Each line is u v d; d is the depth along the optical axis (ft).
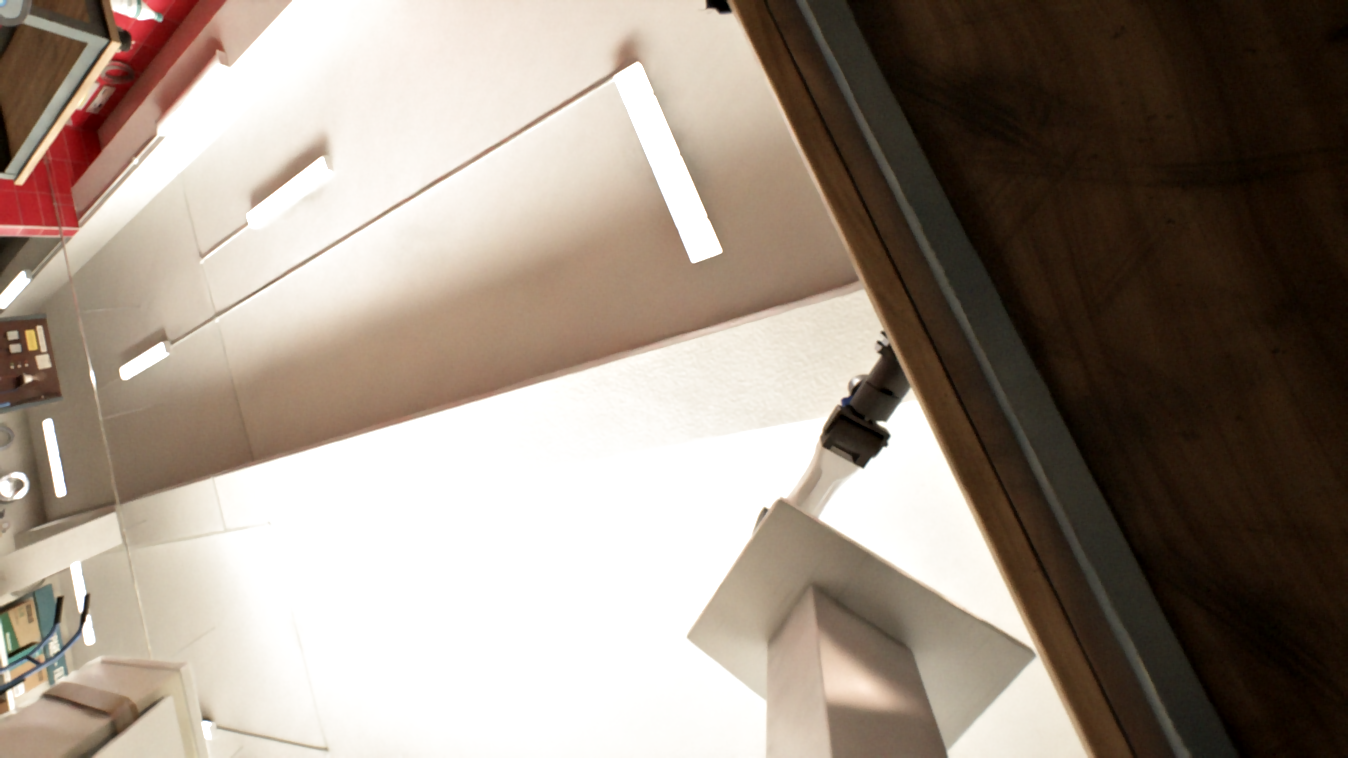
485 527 12.249
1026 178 1.567
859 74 1.671
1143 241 1.447
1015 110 1.573
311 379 15.460
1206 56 1.373
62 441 26.249
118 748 3.791
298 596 16.266
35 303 26.344
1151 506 1.460
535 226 11.182
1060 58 1.517
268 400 16.665
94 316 23.525
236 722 18.546
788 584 1.918
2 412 11.139
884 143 1.644
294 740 16.712
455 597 12.837
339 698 15.408
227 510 15.655
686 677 9.862
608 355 10.299
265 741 17.608
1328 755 1.317
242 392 17.436
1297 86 1.299
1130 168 1.454
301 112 15.173
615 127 10.138
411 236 13.095
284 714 16.946
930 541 7.807
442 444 11.017
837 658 1.556
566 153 10.719
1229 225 1.365
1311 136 1.291
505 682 12.134
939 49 1.661
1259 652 1.369
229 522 15.624
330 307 14.863
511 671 12.029
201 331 18.664
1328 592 1.307
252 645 17.778
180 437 19.810
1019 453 1.601
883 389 2.748
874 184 1.766
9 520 26.734
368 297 14.016
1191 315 1.406
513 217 11.468
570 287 10.802
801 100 1.864
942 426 1.693
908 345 1.731
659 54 9.628
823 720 1.339
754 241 8.911
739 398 7.845
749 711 9.285
